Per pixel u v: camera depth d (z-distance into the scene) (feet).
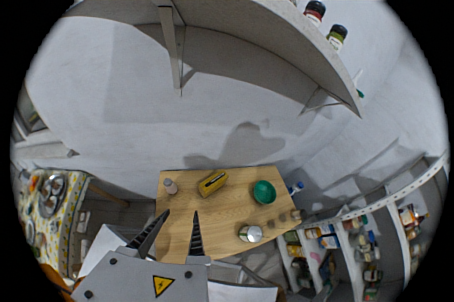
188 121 1.121
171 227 1.184
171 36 0.310
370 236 0.767
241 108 1.143
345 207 1.777
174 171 1.763
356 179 1.750
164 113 0.952
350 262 0.816
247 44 0.601
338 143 2.281
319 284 1.196
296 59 0.529
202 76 0.769
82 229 1.316
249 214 1.627
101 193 1.551
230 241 1.274
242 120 1.293
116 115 0.749
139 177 1.780
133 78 0.575
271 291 0.964
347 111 1.489
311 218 2.643
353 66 0.684
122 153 1.169
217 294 0.865
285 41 0.329
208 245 1.168
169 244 1.027
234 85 0.903
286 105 1.210
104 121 0.724
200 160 1.795
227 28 0.393
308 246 2.002
